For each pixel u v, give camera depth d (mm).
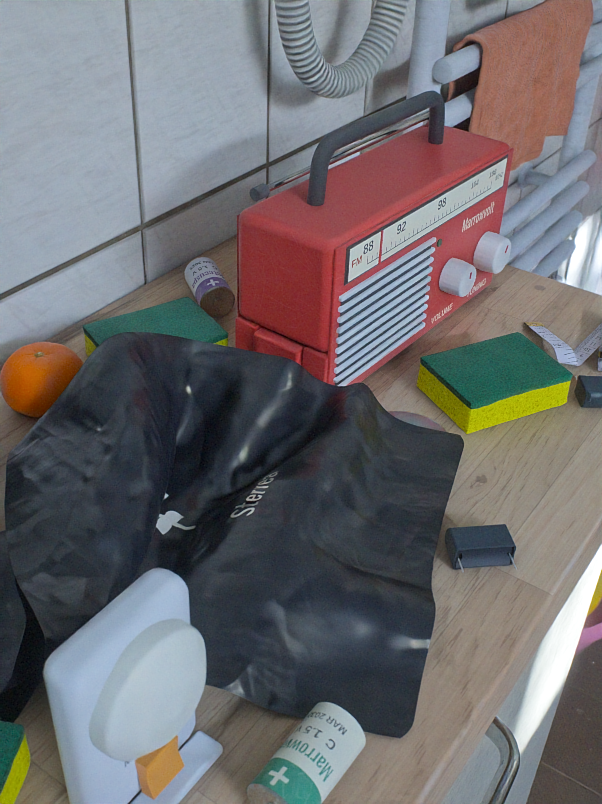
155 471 480
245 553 442
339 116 867
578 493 532
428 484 525
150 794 361
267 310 570
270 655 412
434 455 543
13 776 362
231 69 712
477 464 550
